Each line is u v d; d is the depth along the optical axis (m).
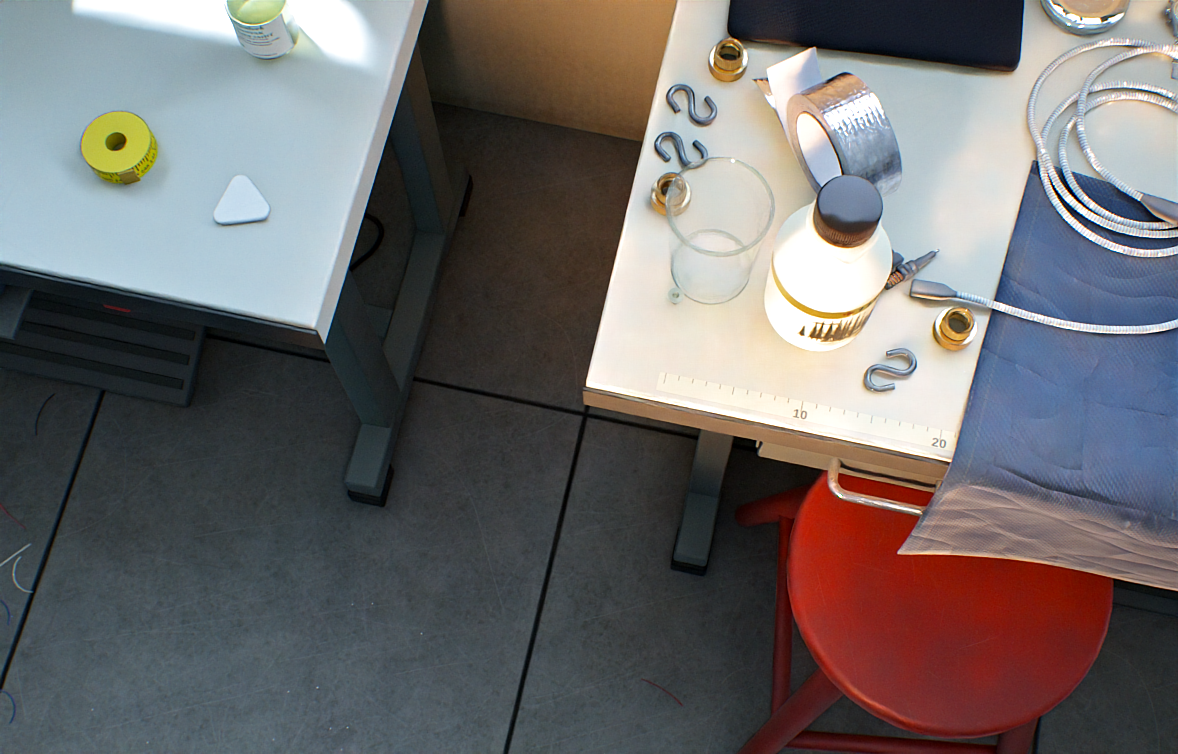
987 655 1.293
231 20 1.085
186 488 1.805
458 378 1.851
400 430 1.829
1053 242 1.075
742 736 1.709
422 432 1.828
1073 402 1.031
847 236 0.905
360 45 1.131
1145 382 1.039
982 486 1.027
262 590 1.764
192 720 1.715
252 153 1.101
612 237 1.914
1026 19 1.139
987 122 1.110
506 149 1.955
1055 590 1.311
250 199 1.083
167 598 1.761
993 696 1.280
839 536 1.326
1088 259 1.071
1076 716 1.717
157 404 1.839
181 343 1.774
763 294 1.065
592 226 1.919
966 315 1.039
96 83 1.120
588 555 1.778
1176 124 1.110
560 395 1.844
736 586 1.766
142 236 1.079
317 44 1.131
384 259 1.904
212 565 1.774
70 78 1.121
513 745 1.705
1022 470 1.016
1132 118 1.111
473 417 1.835
